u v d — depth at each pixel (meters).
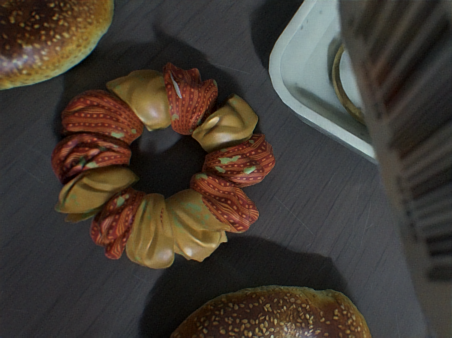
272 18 0.253
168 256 0.185
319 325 0.193
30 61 0.191
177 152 0.218
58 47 0.196
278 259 0.218
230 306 0.184
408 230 0.051
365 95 0.056
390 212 0.242
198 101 0.199
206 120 0.200
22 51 0.188
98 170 0.183
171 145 0.218
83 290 0.190
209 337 0.176
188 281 0.203
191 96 0.197
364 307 0.223
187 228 0.185
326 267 0.223
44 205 0.195
